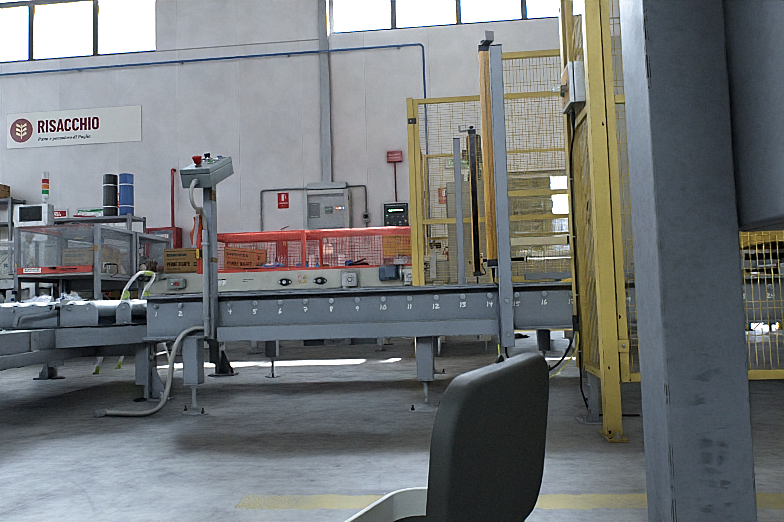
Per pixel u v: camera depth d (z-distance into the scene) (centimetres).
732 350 32.9
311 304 263.3
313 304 263.2
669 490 33.0
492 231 252.9
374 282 548.3
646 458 36.8
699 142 33.6
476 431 48.7
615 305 197.6
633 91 36.7
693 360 33.0
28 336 257.0
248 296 266.1
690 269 33.3
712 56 33.8
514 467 59.0
